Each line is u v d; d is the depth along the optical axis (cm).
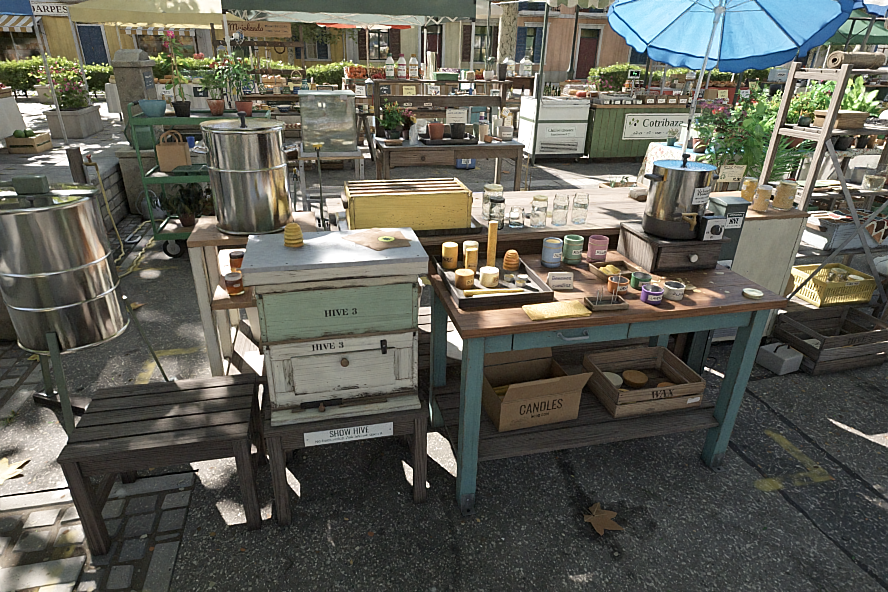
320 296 167.6
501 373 226.8
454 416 215.6
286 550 182.6
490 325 167.4
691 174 192.4
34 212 190.5
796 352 290.5
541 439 203.8
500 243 232.0
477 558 181.1
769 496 209.1
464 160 761.1
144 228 497.1
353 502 202.4
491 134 488.9
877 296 386.2
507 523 194.8
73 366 283.4
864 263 447.6
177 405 186.1
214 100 407.0
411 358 184.6
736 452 231.7
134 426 175.5
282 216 211.4
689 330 190.8
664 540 189.3
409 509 199.8
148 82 551.8
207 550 182.0
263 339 169.4
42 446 227.1
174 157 420.6
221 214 205.7
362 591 169.4
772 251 288.0
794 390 275.7
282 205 210.1
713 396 269.5
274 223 209.1
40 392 256.1
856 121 297.5
